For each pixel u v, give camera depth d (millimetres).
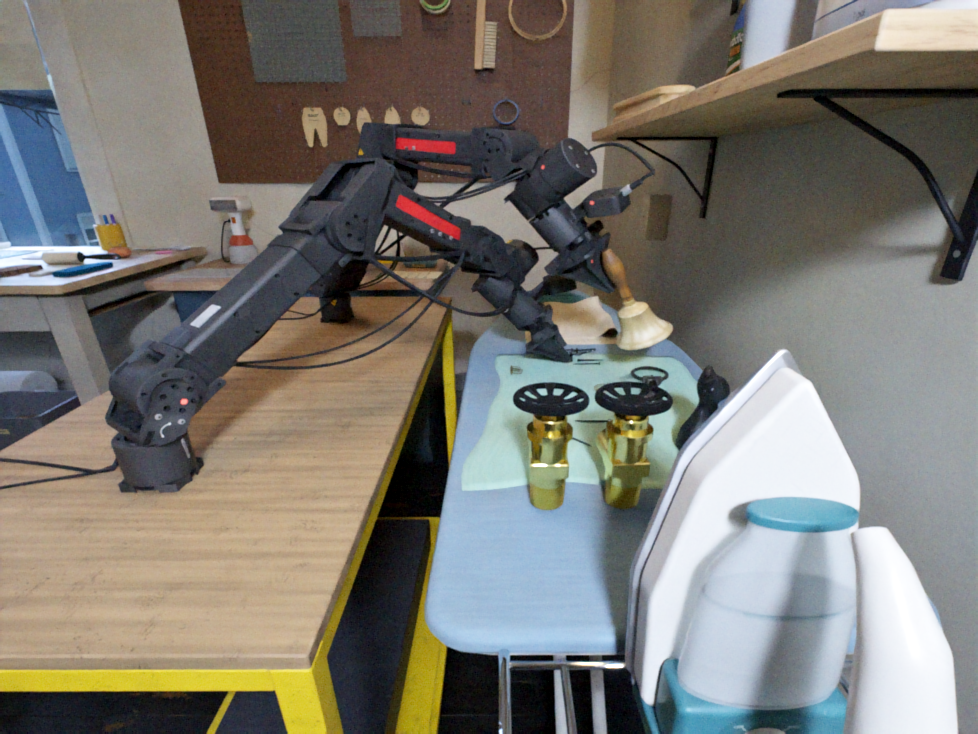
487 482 565
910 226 519
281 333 1023
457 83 1963
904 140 526
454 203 2169
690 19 1124
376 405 709
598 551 463
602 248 749
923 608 177
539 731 1130
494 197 2159
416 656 1145
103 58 1947
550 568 443
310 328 1055
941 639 173
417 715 1021
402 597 1180
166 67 1960
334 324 1081
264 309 549
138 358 511
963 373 460
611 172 1948
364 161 598
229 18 1875
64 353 1607
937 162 486
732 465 254
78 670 353
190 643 353
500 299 851
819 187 668
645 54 1479
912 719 169
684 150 1164
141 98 2004
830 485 258
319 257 579
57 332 1577
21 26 1903
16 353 2461
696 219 1093
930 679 169
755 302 838
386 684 980
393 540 1362
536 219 725
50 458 581
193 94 1998
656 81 1374
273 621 370
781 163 759
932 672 169
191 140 2067
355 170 626
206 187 2143
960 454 463
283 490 521
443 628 390
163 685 358
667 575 282
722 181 963
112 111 2023
